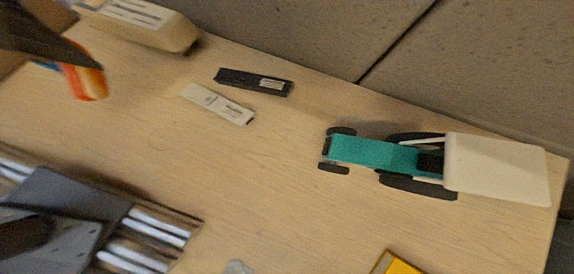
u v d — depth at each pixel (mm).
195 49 310
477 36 149
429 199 240
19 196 202
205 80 292
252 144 261
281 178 247
